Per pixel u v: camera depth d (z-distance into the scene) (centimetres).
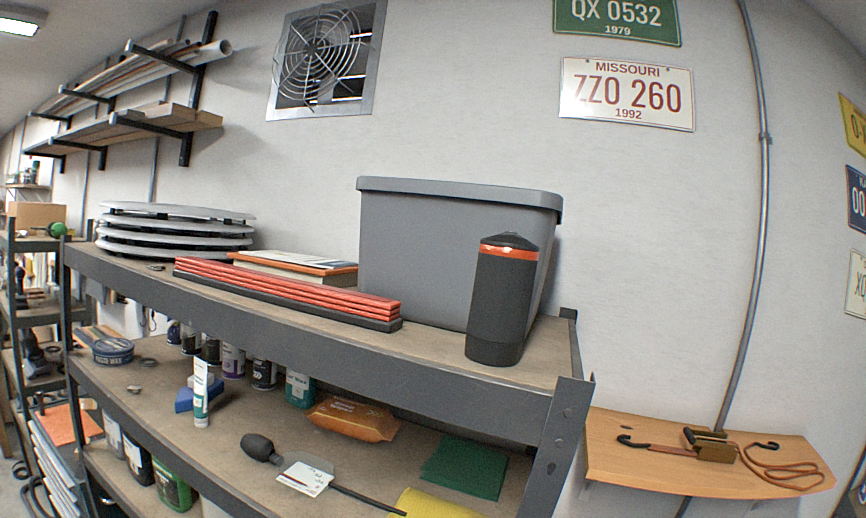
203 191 121.8
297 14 101.4
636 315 66.9
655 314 65.1
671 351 63.5
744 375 55.4
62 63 159.7
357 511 54.0
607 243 69.2
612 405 69.1
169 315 57.0
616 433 58.6
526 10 72.8
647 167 64.5
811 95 41.3
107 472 84.2
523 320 38.0
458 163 82.6
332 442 73.9
